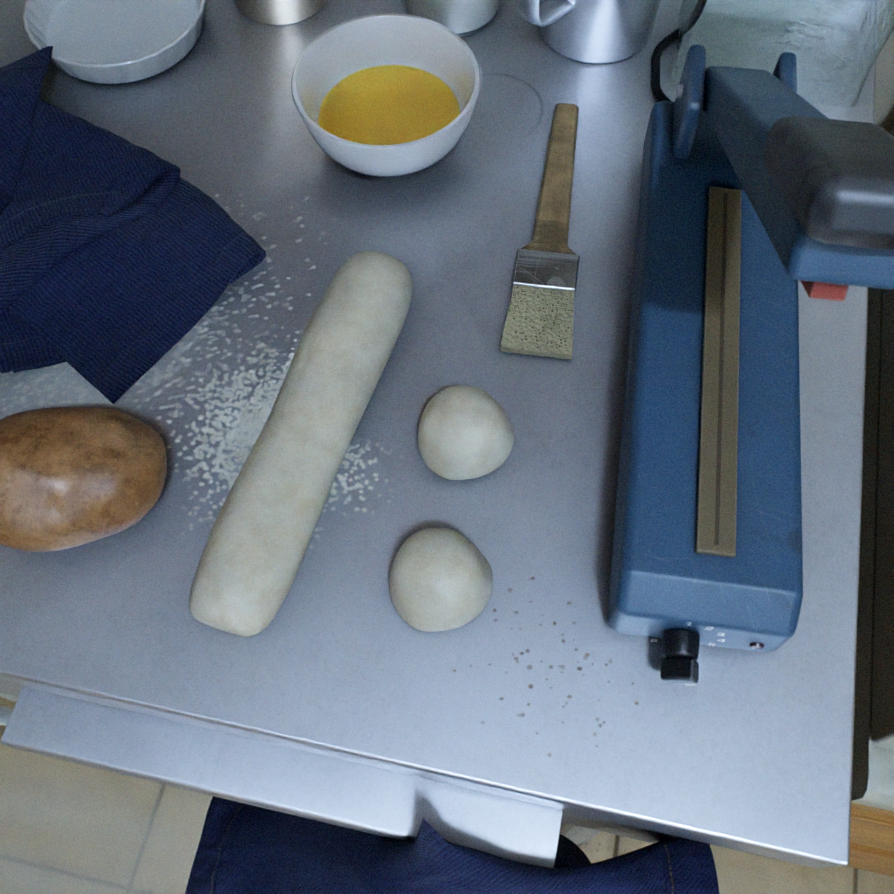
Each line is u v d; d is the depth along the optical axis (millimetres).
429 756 467
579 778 461
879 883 1245
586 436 543
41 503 470
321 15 701
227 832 601
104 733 520
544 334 565
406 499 528
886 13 749
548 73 670
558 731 471
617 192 621
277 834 575
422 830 444
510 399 555
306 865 544
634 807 455
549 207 607
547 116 652
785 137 326
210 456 543
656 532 455
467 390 520
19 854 1283
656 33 685
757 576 444
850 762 462
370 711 477
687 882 466
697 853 476
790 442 475
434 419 512
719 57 673
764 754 464
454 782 483
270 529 484
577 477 532
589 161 634
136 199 597
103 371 565
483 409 512
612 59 668
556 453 539
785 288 516
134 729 521
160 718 523
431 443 513
